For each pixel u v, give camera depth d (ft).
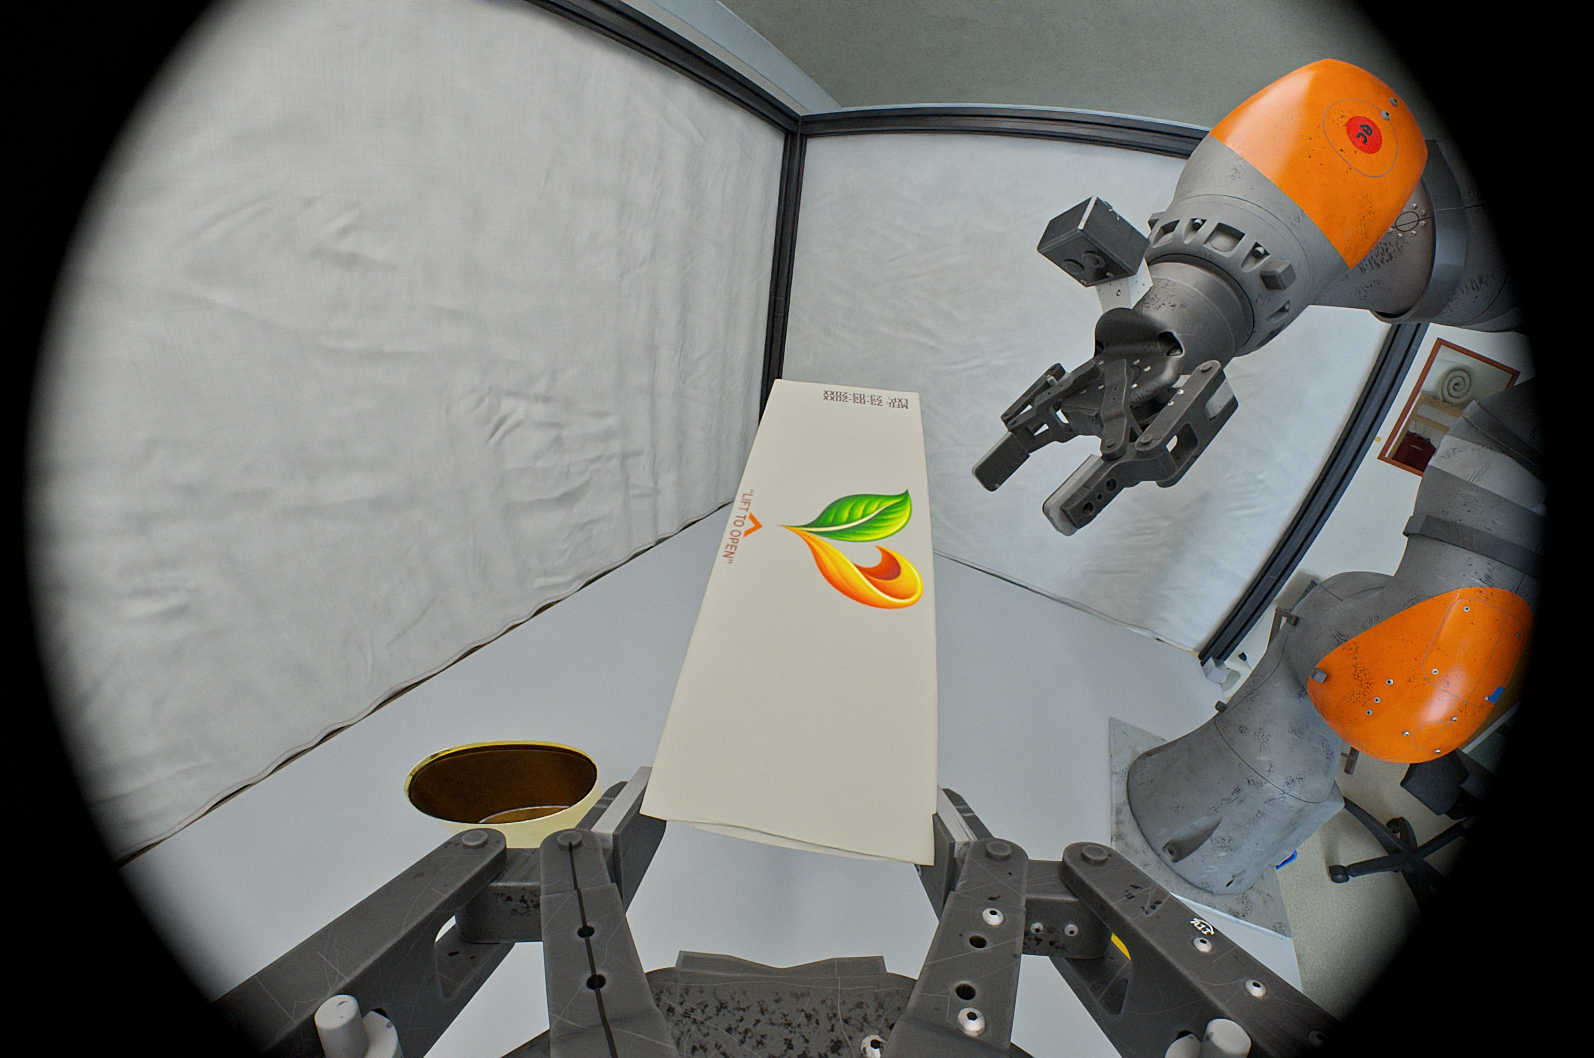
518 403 1.898
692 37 3.431
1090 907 0.168
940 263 2.641
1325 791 0.923
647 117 1.819
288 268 0.924
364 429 1.319
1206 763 1.283
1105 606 2.814
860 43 3.795
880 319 3.045
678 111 1.940
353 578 1.429
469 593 1.946
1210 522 2.224
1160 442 0.475
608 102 1.612
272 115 0.699
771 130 2.567
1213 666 2.244
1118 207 1.926
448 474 1.684
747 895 1.258
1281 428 1.815
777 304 3.269
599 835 0.244
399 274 1.237
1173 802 1.342
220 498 0.922
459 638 1.972
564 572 2.472
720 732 0.324
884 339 3.086
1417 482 3.269
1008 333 2.585
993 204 2.317
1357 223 0.391
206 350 0.792
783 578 0.422
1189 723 1.959
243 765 1.060
